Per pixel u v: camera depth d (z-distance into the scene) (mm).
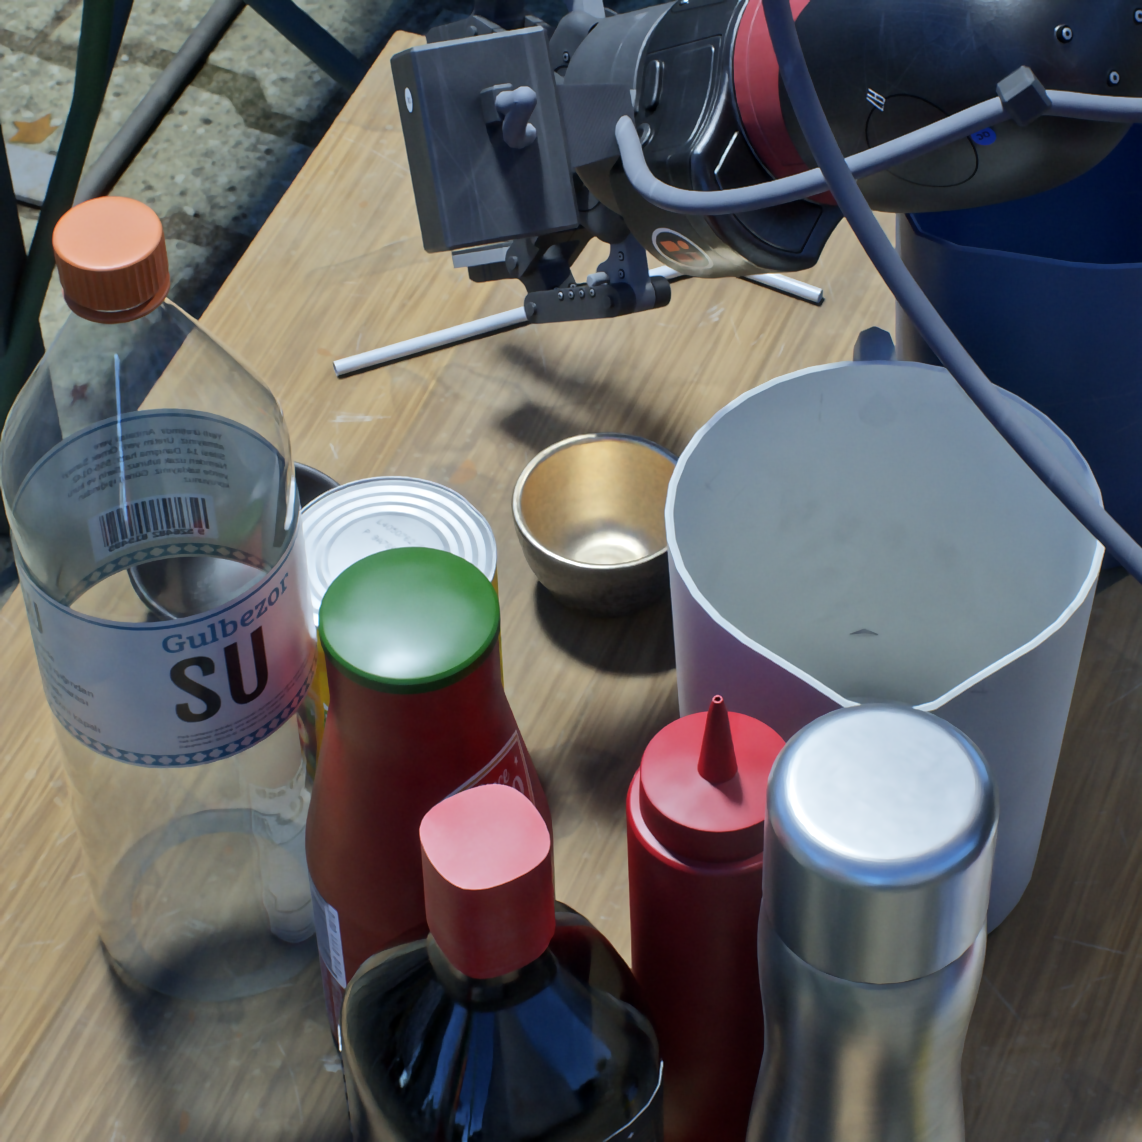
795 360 1357
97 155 2267
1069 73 1008
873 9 1032
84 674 1029
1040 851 1192
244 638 1023
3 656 1262
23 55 2338
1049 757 1107
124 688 1026
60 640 1024
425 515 1169
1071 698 1115
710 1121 1090
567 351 1363
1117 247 1309
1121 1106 1122
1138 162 1277
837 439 1139
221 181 2248
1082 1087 1127
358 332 1373
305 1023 1150
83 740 1059
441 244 1084
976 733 1050
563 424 1336
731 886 994
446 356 1363
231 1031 1149
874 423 1134
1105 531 950
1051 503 1113
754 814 985
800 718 1043
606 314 1219
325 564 1155
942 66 1015
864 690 1231
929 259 1163
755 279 1385
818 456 1143
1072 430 1209
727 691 1066
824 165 937
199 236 2215
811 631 1205
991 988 1154
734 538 1147
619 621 1267
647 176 1072
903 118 1031
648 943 1034
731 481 1127
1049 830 1198
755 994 1040
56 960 1170
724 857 990
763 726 1007
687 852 991
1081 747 1223
